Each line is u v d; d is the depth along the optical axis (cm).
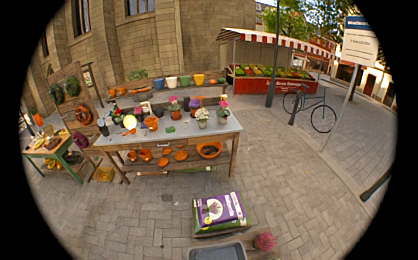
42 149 92.4
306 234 81.2
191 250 47.0
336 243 57.5
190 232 102.3
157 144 114.9
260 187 145.5
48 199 88.2
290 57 625.0
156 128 120.0
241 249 46.1
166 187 152.1
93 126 125.4
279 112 334.7
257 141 228.8
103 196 127.0
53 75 76.5
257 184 150.1
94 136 133.4
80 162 149.9
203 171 175.8
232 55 596.0
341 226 70.7
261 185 148.1
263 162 182.7
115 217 105.6
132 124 124.9
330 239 64.8
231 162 148.0
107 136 113.7
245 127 273.1
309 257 59.0
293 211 108.7
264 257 48.5
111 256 64.9
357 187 101.6
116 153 153.8
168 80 128.6
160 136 112.1
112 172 159.1
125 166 149.9
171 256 79.2
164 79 141.0
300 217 100.1
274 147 210.9
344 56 106.3
